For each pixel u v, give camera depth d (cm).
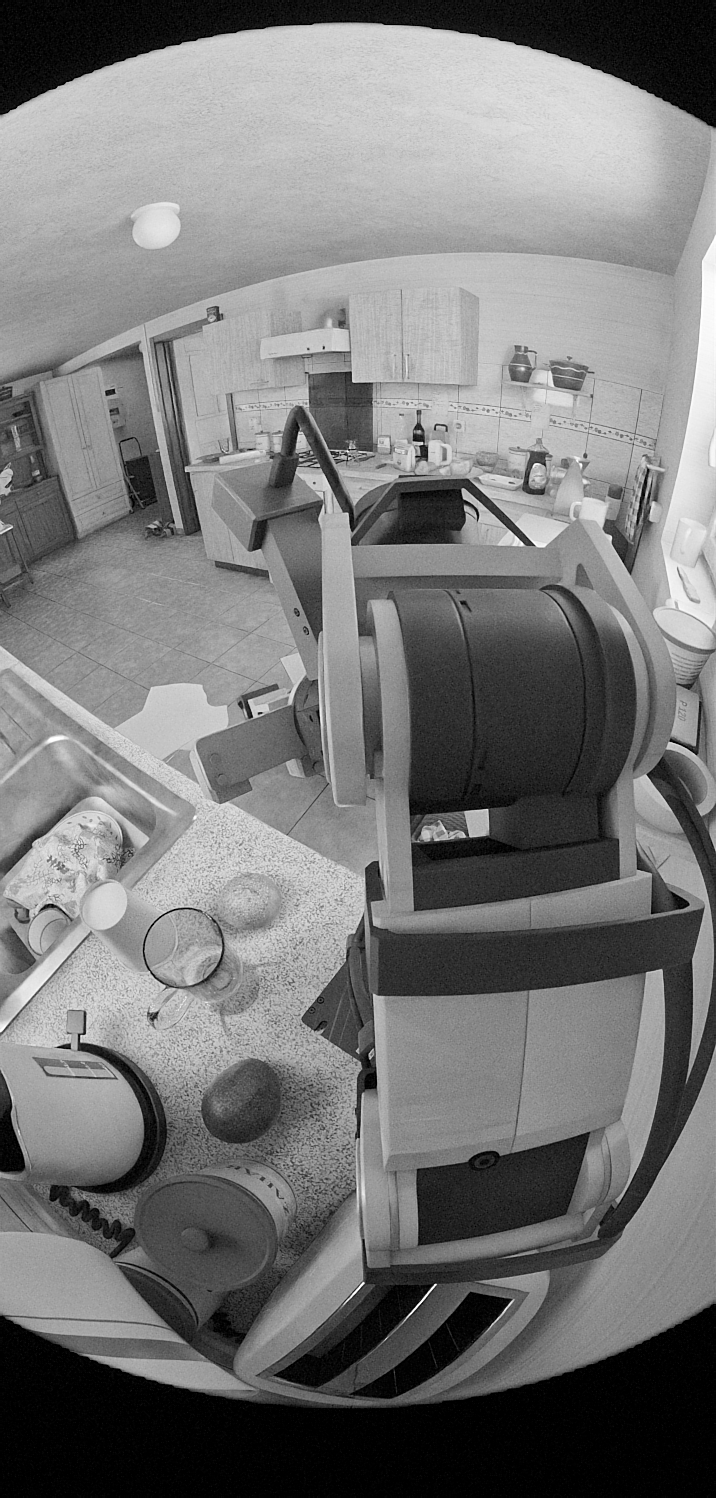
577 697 8.0
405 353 175.8
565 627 8.4
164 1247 13.8
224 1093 28.9
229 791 22.3
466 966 7.6
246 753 22.3
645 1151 6.3
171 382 297.6
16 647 268.1
